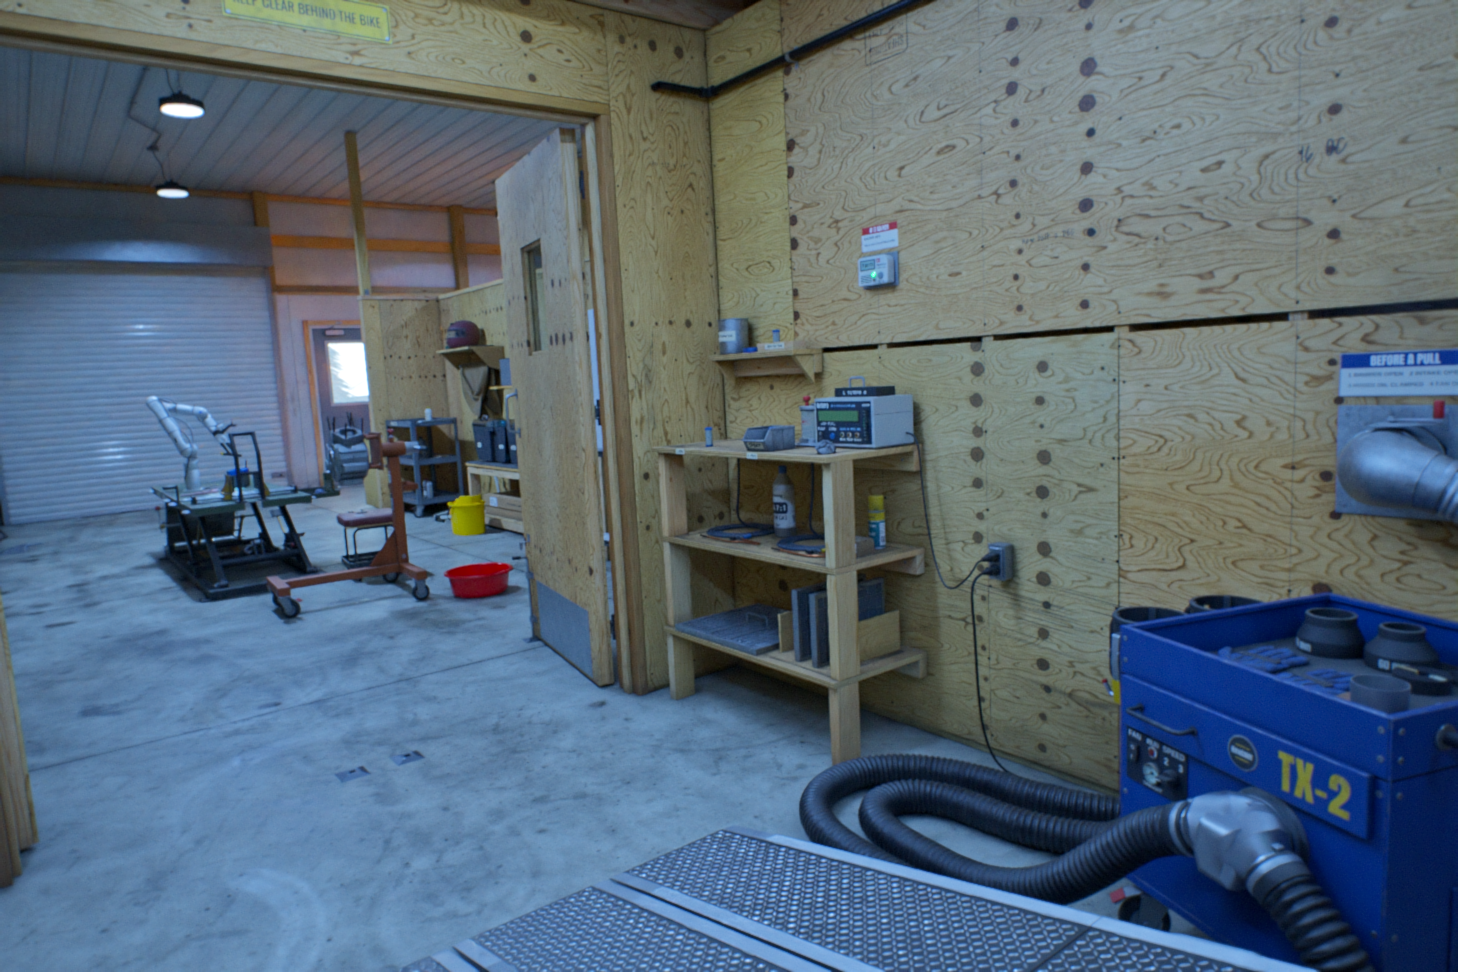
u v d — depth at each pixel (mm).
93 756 3190
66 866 2435
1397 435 1748
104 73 6893
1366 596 1960
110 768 3077
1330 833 1431
